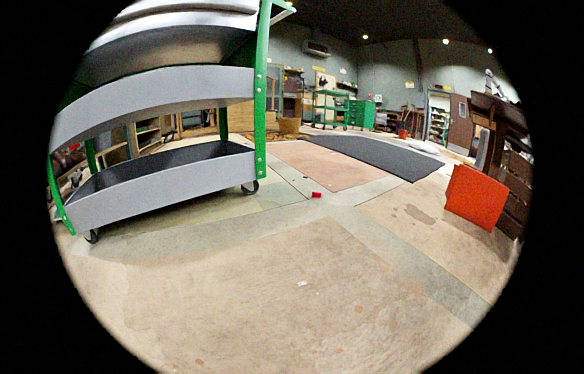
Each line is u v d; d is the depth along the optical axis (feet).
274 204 1.509
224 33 0.825
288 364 0.251
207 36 0.800
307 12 8.998
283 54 13.510
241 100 1.286
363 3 5.411
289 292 0.668
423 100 11.352
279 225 1.219
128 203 0.713
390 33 9.362
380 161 3.049
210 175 1.159
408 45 9.410
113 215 0.610
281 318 0.512
